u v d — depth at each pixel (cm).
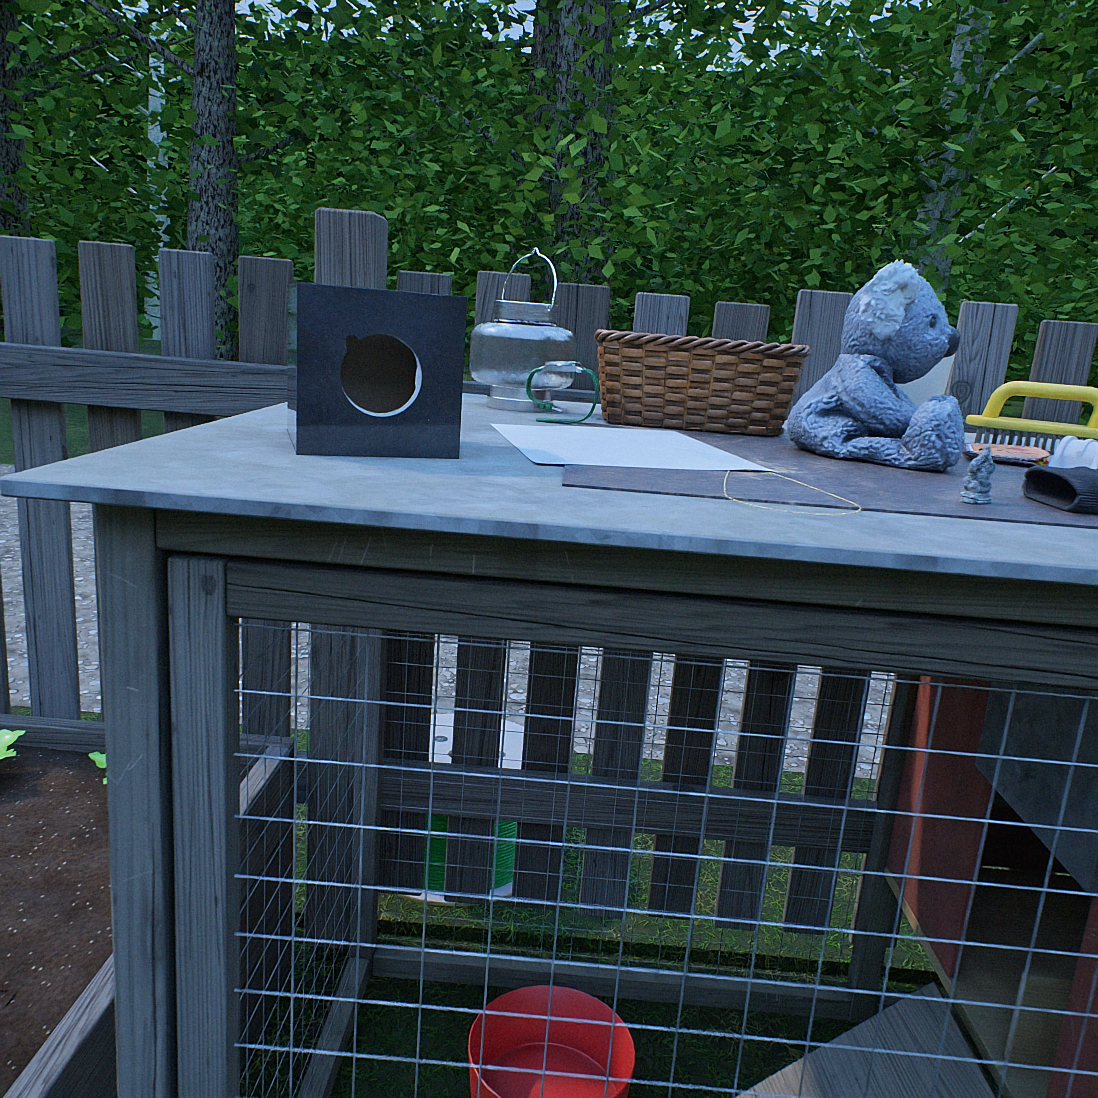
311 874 159.6
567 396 143.2
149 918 68.5
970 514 67.5
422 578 62.0
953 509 69.1
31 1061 84.9
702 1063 148.6
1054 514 70.2
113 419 150.7
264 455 70.5
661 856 151.8
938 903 127.7
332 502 55.9
